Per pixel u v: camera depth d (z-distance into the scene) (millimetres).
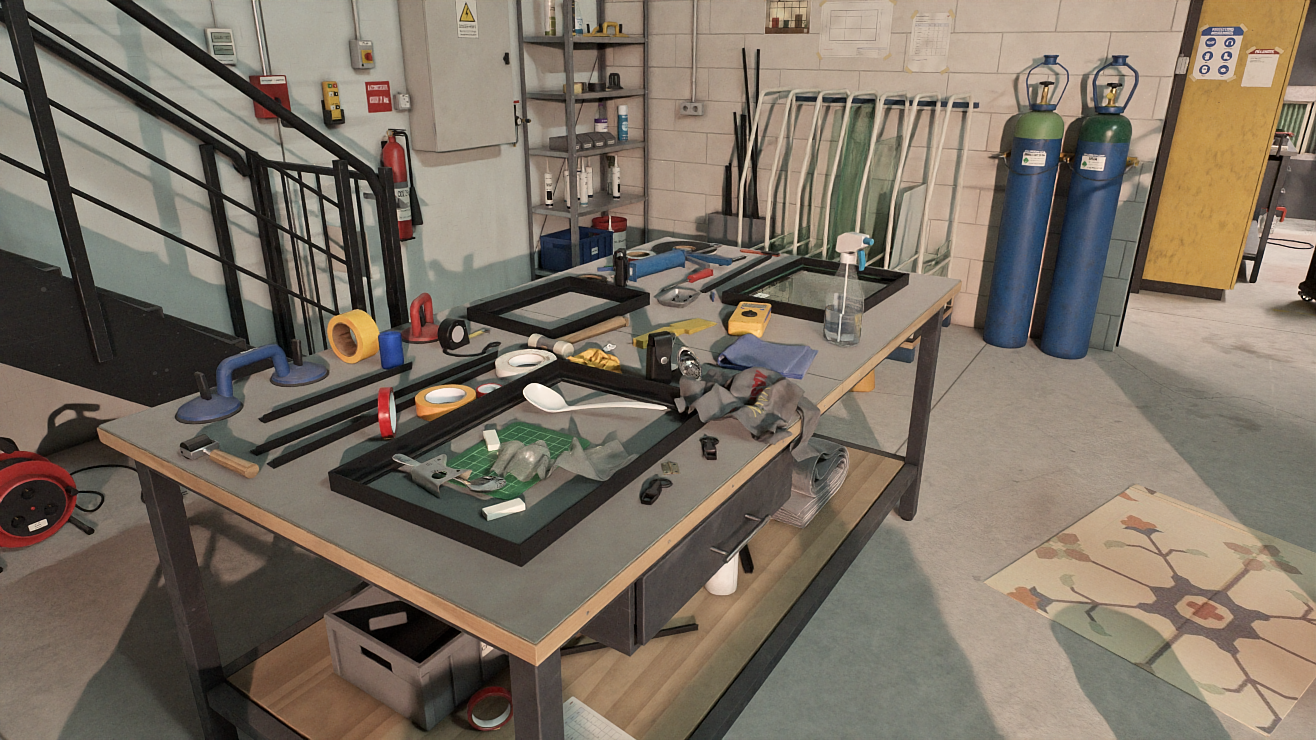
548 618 1031
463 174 4776
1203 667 2151
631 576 1152
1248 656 2190
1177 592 2447
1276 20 4728
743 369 1817
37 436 3201
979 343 4514
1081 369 4154
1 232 2973
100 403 3369
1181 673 2130
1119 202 4168
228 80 2622
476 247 4981
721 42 5097
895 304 2297
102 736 1927
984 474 3127
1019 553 2639
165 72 3325
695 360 1787
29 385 3143
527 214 5304
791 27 4826
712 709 1723
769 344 1950
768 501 1631
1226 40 4878
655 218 5762
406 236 4369
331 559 1201
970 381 3999
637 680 1796
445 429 1521
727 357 1825
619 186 5547
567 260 5308
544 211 5222
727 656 1868
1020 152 4118
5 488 2508
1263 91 4855
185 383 2733
